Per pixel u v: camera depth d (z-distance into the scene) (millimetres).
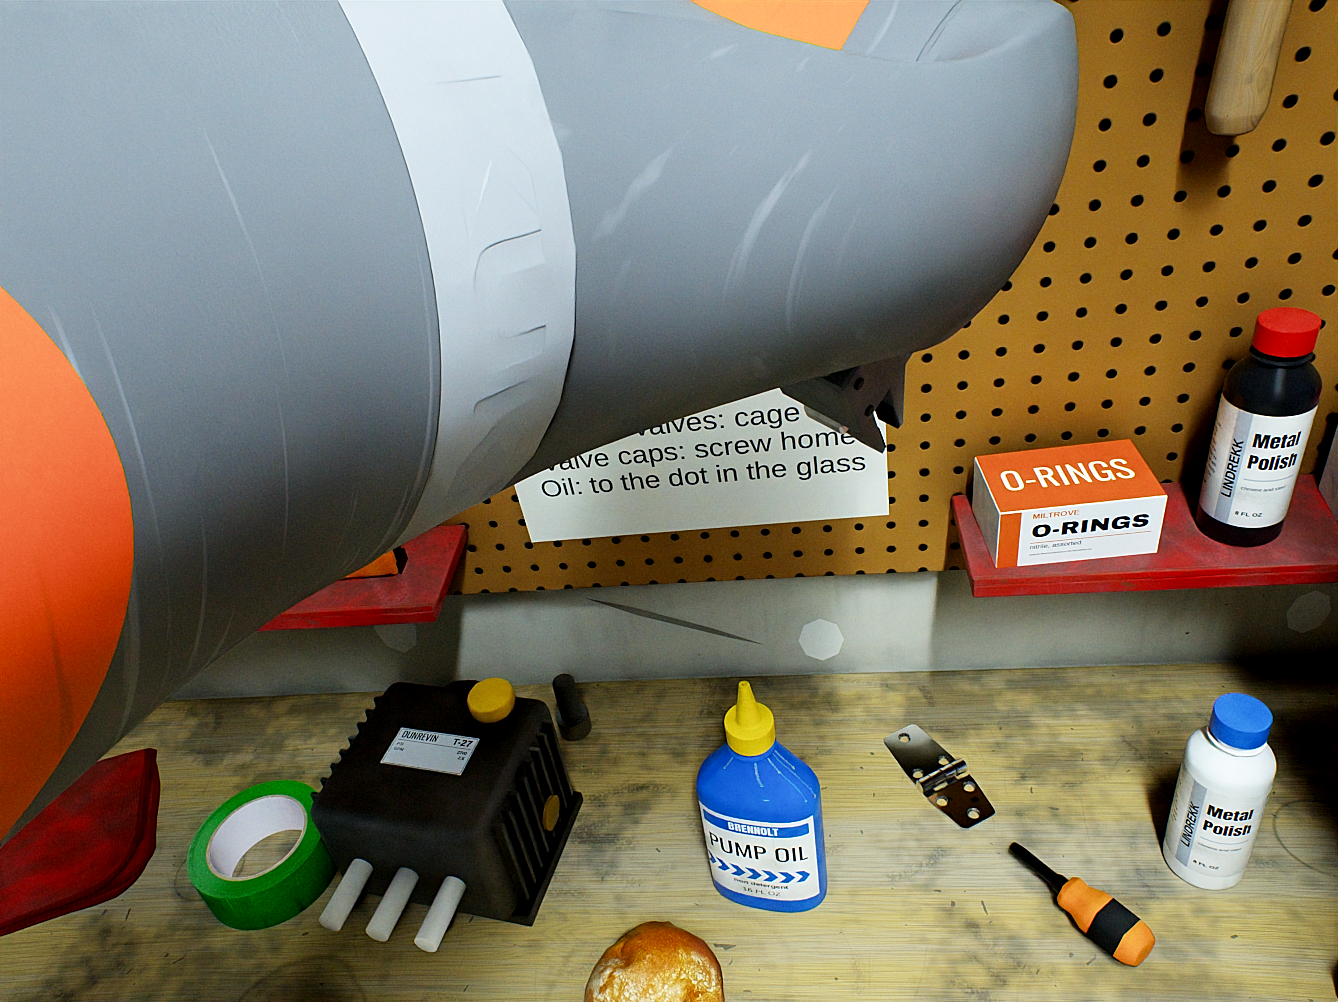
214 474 123
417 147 151
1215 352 733
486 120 161
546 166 171
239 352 124
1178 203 673
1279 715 884
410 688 873
